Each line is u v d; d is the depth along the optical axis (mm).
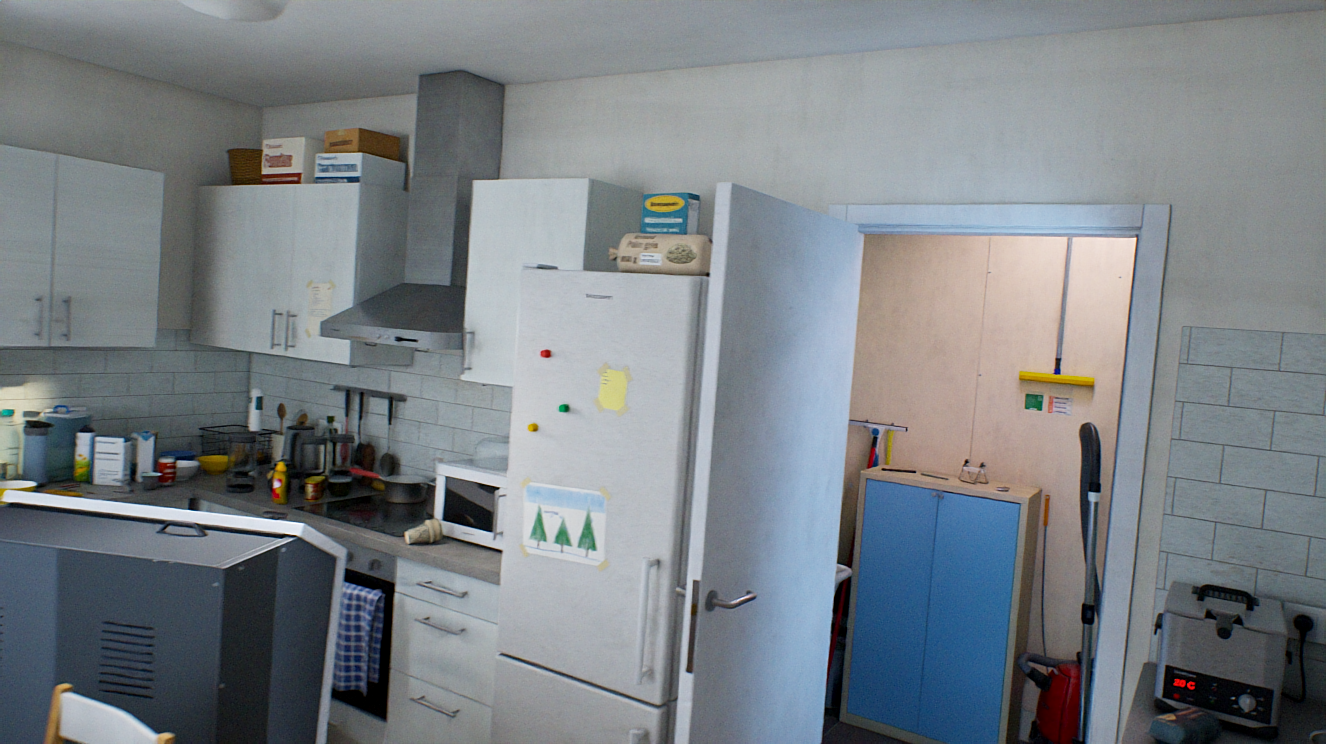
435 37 3031
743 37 2787
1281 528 2279
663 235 2644
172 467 3643
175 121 4083
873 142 2830
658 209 2915
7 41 3511
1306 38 2250
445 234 3469
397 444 3949
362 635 3134
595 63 3203
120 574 2322
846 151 2876
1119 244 3802
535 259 3115
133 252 3657
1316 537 2243
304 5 2794
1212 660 2033
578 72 3341
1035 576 3979
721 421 2200
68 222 3446
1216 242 2352
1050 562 3947
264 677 2506
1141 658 2446
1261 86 2300
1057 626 3933
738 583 2353
